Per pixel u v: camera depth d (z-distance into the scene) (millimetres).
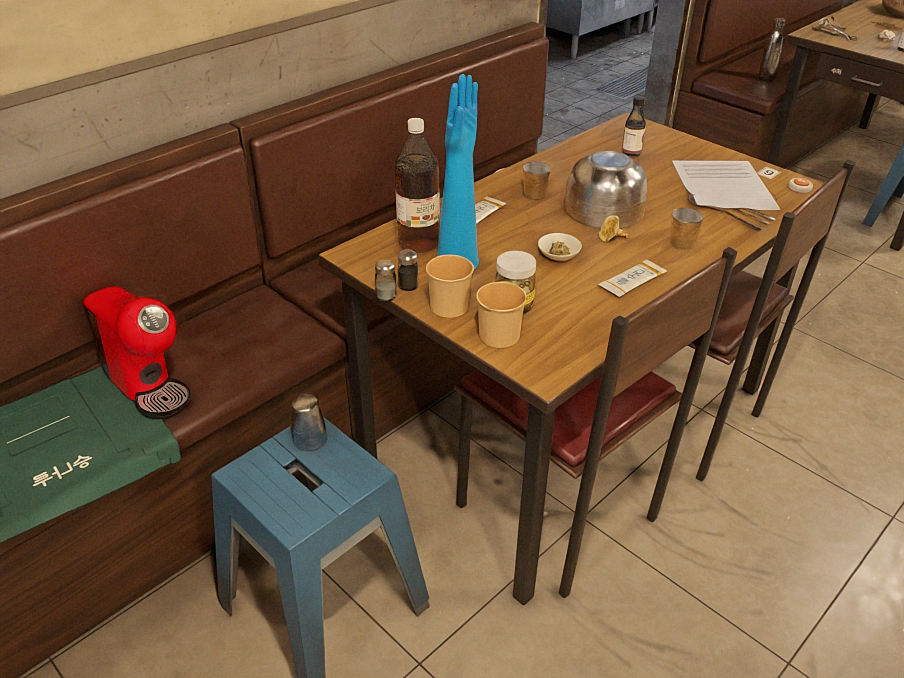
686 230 1851
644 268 1804
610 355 1482
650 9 5243
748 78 3504
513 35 2549
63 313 1825
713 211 2033
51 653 1841
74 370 1954
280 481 1646
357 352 2012
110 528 1802
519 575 1906
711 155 2285
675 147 2324
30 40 1607
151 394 1850
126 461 1712
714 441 2174
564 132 4118
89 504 1695
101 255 1829
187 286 2038
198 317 2121
